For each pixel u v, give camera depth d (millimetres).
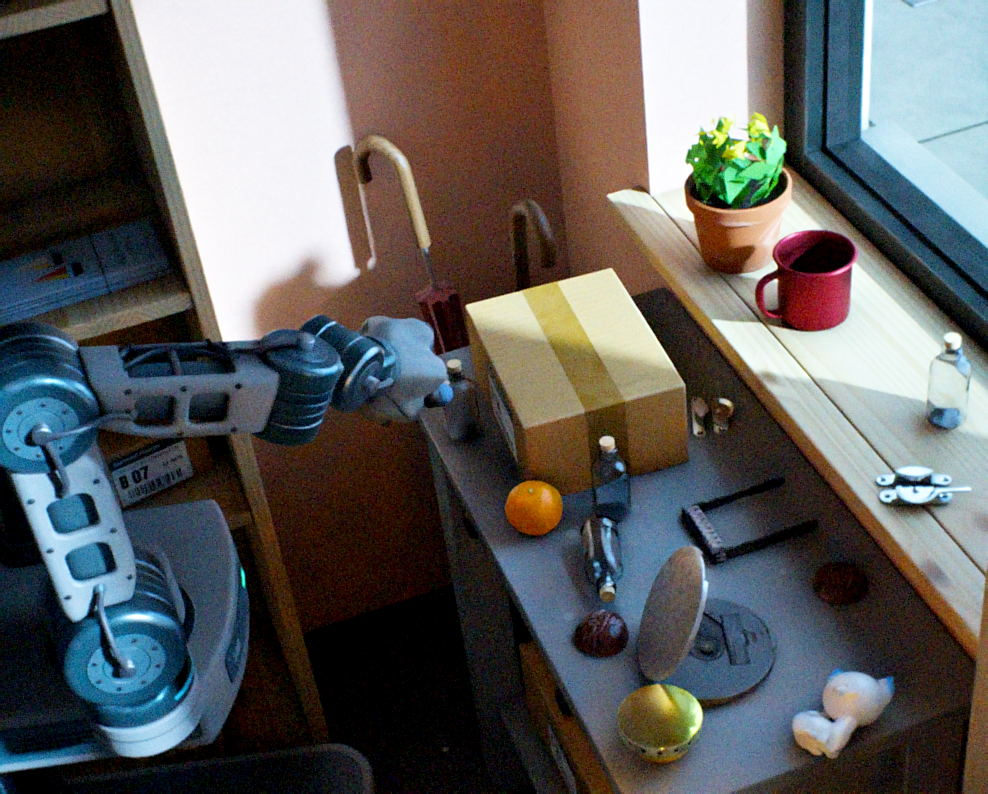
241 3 2044
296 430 1388
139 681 1458
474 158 2290
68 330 1835
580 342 1792
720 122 1829
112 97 2042
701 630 1577
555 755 2140
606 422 1716
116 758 2445
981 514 1512
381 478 2568
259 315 2317
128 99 1890
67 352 1311
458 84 2215
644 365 1748
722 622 1590
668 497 1744
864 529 1684
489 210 2349
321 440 2483
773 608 1603
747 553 1665
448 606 2714
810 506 1710
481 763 2451
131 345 1353
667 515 1723
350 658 2647
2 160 2040
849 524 1683
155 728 1502
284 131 2165
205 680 1645
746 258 1833
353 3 2095
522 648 2165
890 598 1597
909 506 1531
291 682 2526
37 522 1344
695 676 1533
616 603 1631
